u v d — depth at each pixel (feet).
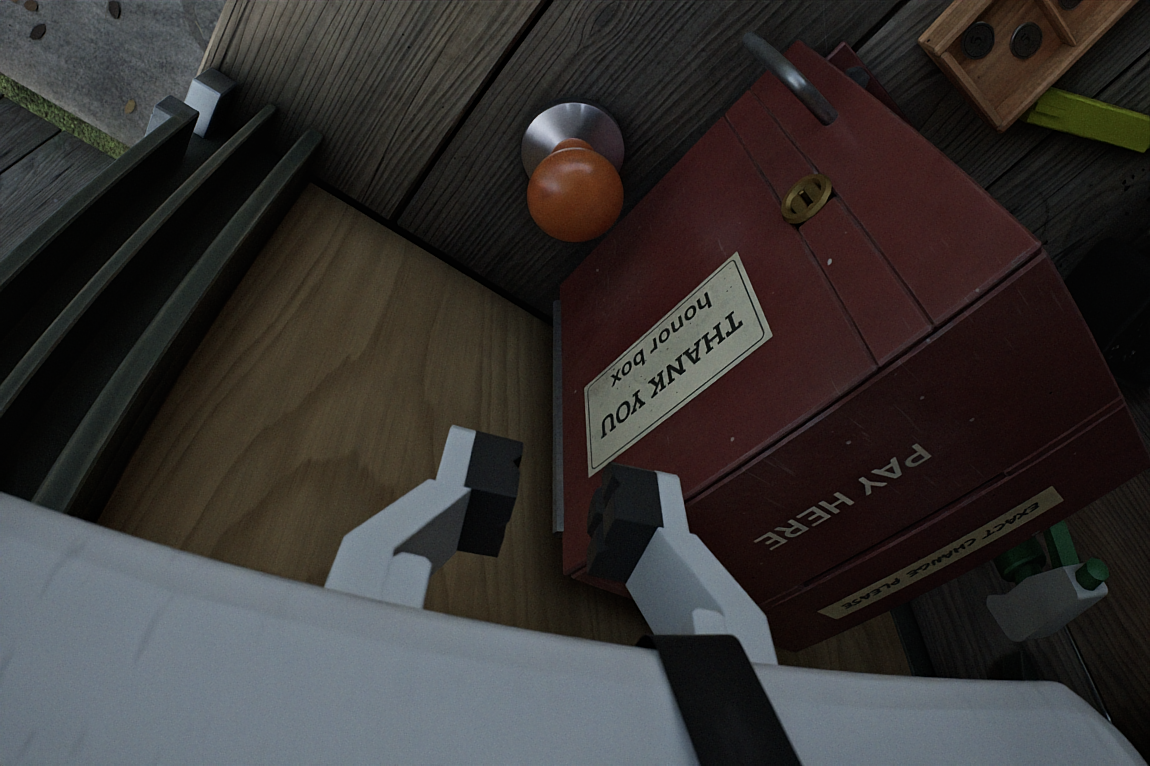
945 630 1.642
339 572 0.262
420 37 0.960
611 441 0.835
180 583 0.208
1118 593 1.293
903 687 0.262
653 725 0.218
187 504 0.629
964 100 1.031
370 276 1.079
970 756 0.233
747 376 0.674
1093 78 0.979
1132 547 1.312
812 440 0.604
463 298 1.229
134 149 0.742
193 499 0.637
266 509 0.692
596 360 0.983
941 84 1.012
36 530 0.202
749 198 0.836
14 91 3.481
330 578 0.258
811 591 0.843
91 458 0.496
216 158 0.843
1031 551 1.132
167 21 3.235
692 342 0.789
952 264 0.511
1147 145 1.028
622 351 0.928
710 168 0.971
